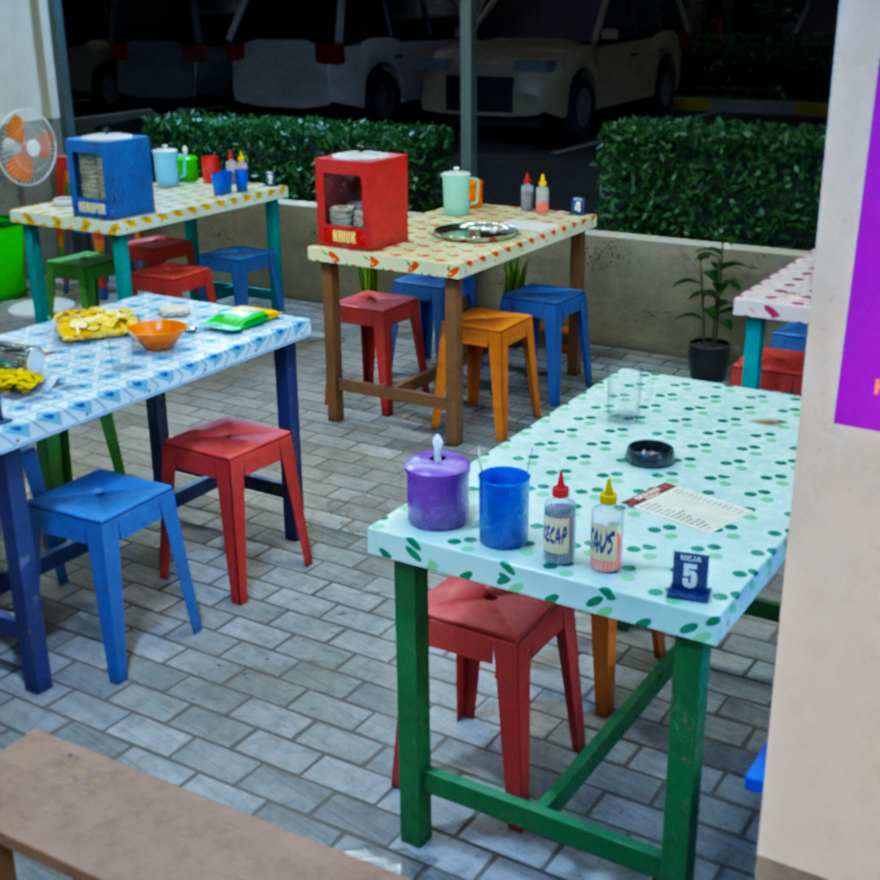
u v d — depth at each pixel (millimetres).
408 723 2511
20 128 6561
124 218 5522
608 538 2140
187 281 5769
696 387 3152
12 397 3130
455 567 2276
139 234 7348
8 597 3706
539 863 2562
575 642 2795
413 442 4923
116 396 3188
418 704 2487
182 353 3491
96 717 3092
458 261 4607
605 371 5789
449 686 3212
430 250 4801
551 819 2402
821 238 949
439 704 3133
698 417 2936
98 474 3414
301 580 3789
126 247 5543
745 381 4137
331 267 4919
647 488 2529
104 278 7169
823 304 964
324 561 3916
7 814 2030
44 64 7573
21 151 6660
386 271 6764
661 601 2068
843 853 1103
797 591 1049
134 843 1958
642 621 2095
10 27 7318
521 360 5970
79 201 5551
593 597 2133
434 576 3805
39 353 3298
